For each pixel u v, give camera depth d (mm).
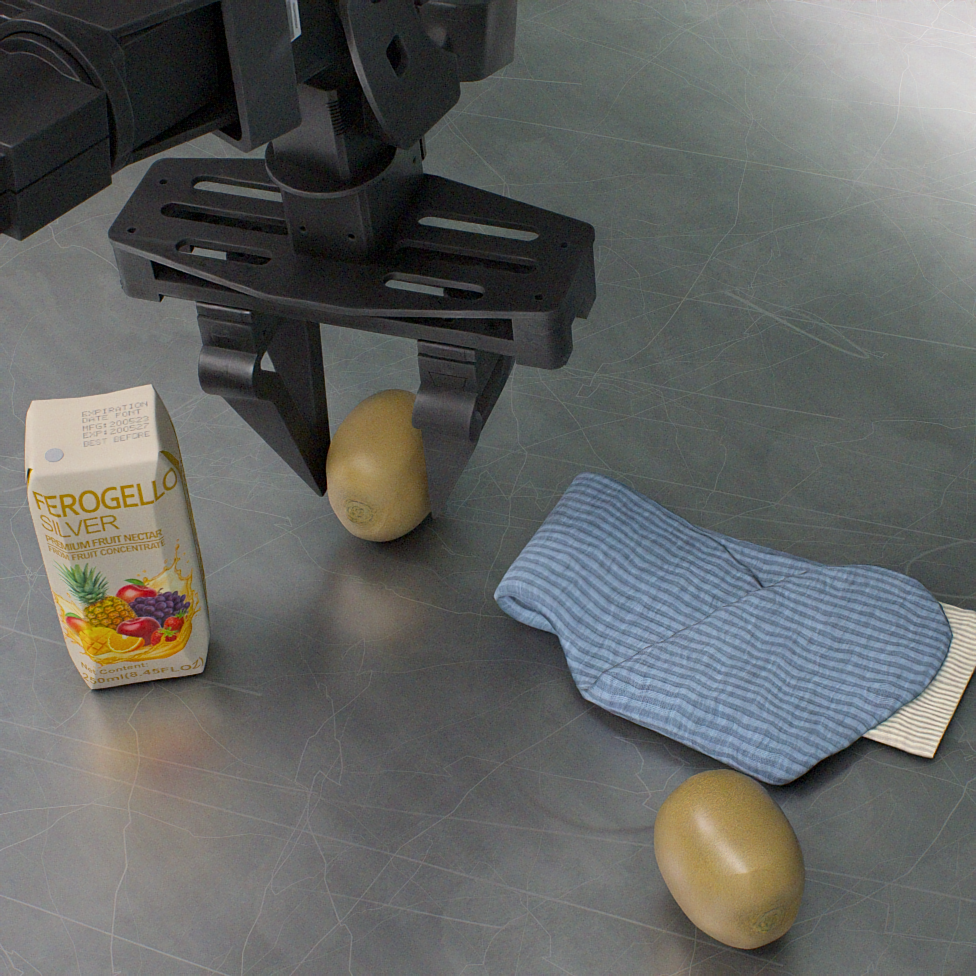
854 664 786
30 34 607
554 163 1000
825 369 903
